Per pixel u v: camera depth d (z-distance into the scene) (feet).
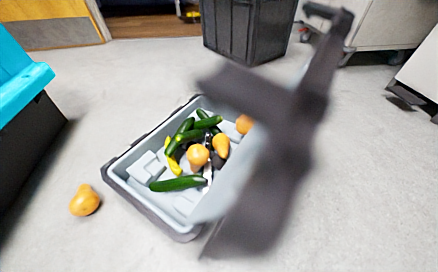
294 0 3.297
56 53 4.481
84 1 4.242
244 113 0.325
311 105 0.414
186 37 5.314
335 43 0.834
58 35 4.514
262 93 0.354
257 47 3.426
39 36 4.424
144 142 1.817
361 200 1.647
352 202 1.634
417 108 2.651
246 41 3.287
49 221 1.545
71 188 1.771
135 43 4.970
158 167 1.772
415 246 1.378
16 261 1.339
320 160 0.273
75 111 2.699
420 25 2.960
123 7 9.110
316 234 1.447
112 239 1.438
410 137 2.221
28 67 1.935
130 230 1.485
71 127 2.435
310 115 0.433
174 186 1.560
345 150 2.082
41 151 2.017
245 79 0.374
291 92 0.367
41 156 2.010
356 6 2.847
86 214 1.514
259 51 3.531
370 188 1.732
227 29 3.631
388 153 2.042
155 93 3.046
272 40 3.582
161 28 6.083
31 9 4.050
